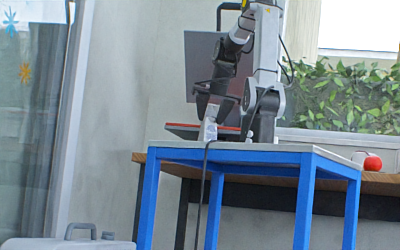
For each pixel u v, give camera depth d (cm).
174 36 256.9
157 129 254.0
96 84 205.1
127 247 166.8
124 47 225.6
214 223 175.0
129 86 233.5
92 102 203.3
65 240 142.9
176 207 249.7
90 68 199.7
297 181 208.6
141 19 239.7
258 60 157.1
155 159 149.9
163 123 253.9
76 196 197.6
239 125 236.8
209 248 174.6
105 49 209.7
